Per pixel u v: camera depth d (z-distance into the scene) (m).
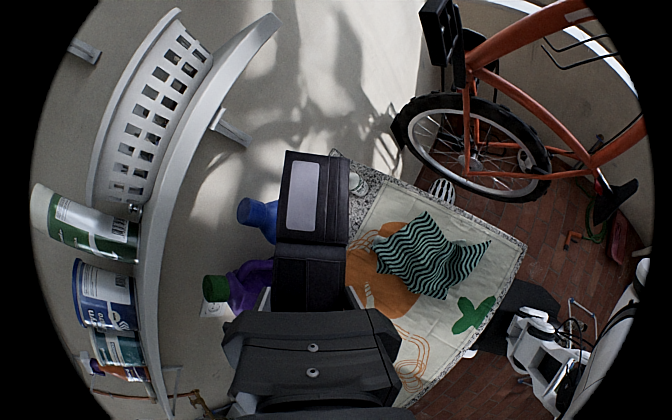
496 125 0.391
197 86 0.132
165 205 0.115
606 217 0.165
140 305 0.131
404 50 0.590
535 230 0.851
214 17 0.178
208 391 0.510
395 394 0.065
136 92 0.081
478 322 0.306
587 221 0.584
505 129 0.377
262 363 0.072
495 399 0.580
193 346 0.399
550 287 0.685
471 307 0.325
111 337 0.098
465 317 0.325
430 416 0.768
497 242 0.333
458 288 0.352
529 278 0.801
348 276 0.482
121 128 0.082
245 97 0.308
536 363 0.247
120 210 0.187
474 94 0.400
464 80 0.279
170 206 0.119
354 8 0.356
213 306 0.428
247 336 0.088
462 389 0.763
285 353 0.082
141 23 0.083
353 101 0.528
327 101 0.460
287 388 0.057
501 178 1.051
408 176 1.137
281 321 0.105
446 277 0.367
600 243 0.456
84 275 0.076
